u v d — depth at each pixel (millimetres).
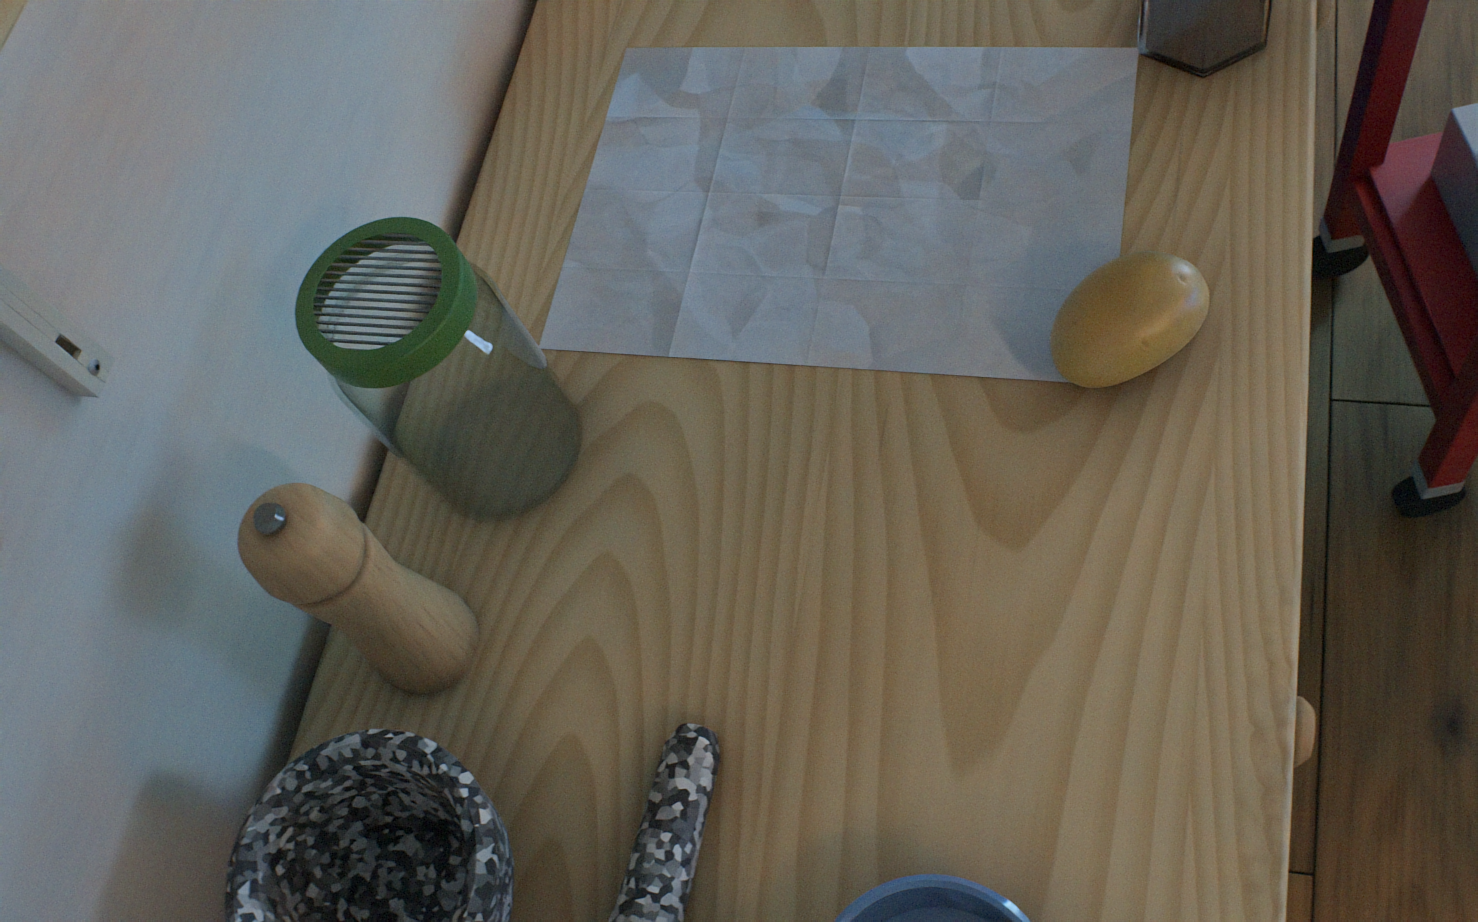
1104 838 578
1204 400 654
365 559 588
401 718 676
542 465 721
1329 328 1605
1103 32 763
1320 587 1476
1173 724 592
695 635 660
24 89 510
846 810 608
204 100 608
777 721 633
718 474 696
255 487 667
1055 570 634
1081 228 710
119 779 590
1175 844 570
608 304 756
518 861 631
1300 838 1371
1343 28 1784
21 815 537
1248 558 616
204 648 639
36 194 520
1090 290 646
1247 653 598
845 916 555
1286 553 613
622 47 840
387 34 745
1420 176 1418
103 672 576
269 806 582
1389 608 1449
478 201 811
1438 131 1686
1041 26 775
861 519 667
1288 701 585
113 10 550
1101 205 714
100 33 544
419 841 622
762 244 751
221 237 627
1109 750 593
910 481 670
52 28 520
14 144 508
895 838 598
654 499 698
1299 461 631
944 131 757
